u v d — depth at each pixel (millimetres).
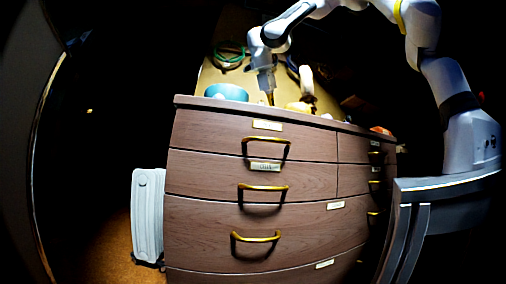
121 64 2393
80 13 756
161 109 4106
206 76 873
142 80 3144
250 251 283
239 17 1071
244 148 337
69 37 713
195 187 299
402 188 91
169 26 1691
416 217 63
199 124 332
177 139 315
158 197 648
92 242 434
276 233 293
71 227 406
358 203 359
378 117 1065
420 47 130
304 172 349
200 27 1781
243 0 1160
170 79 3184
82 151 1172
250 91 899
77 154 1087
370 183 374
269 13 1140
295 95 954
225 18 1040
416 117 1214
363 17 1118
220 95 382
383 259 204
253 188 282
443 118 99
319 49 1148
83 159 1187
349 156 387
